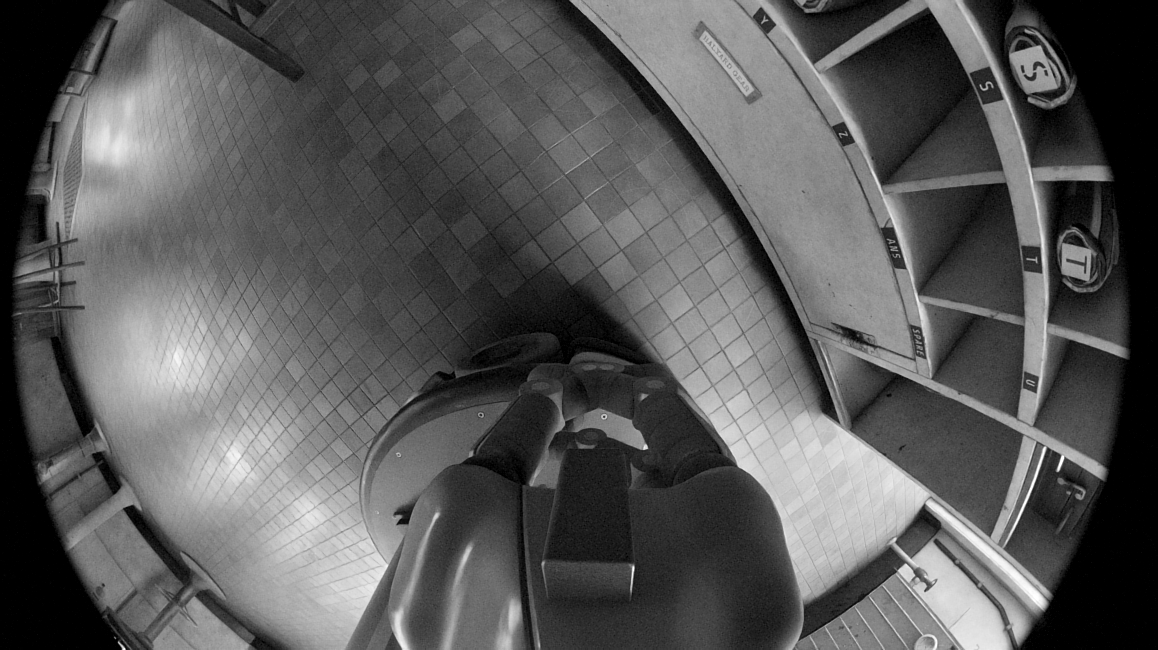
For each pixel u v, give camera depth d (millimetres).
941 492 276
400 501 362
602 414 334
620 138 520
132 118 417
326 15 440
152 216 512
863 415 525
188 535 832
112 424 711
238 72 450
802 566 753
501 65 490
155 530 912
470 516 66
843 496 690
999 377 163
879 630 494
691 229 550
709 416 622
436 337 588
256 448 656
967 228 206
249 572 829
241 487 696
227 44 423
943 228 211
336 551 729
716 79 307
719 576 51
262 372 607
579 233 552
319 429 634
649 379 151
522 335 565
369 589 767
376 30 461
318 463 655
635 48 388
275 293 569
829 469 665
